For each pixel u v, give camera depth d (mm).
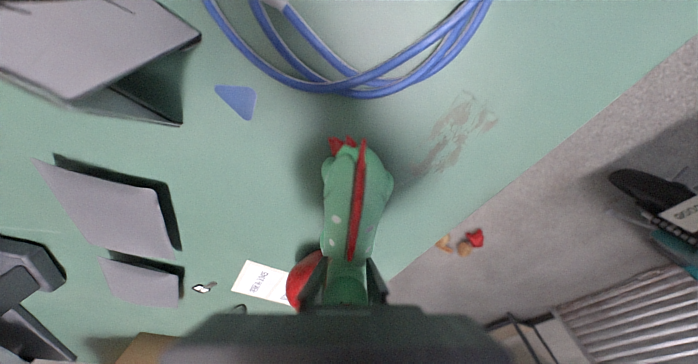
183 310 358
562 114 151
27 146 162
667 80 869
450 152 170
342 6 113
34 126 153
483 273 1838
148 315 370
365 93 133
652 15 117
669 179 1185
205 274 285
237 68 131
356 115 150
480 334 60
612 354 1856
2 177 181
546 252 1646
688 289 1656
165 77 133
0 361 343
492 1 112
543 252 1645
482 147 167
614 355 1846
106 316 371
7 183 185
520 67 132
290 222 221
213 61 128
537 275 1871
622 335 1852
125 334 430
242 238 237
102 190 165
